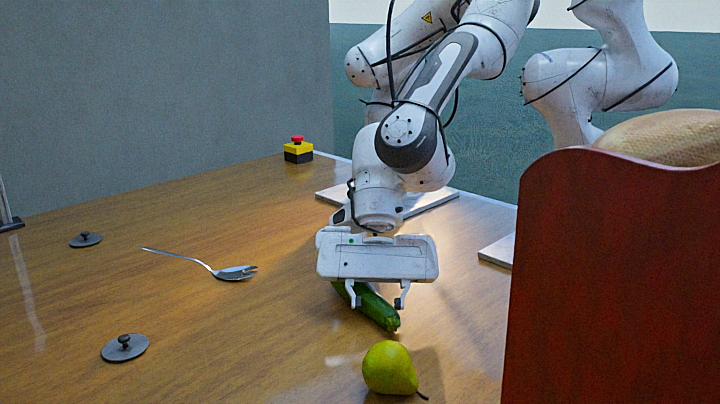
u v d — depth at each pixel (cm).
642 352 43.9
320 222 129.0
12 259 114.6
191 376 77.6
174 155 290.4
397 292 97.9
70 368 80.0
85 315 93.5
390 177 93.2
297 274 105.2
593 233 44.8
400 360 70.3
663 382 43.1
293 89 333.7
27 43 232.2
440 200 137.8
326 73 348.6
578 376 49.3
